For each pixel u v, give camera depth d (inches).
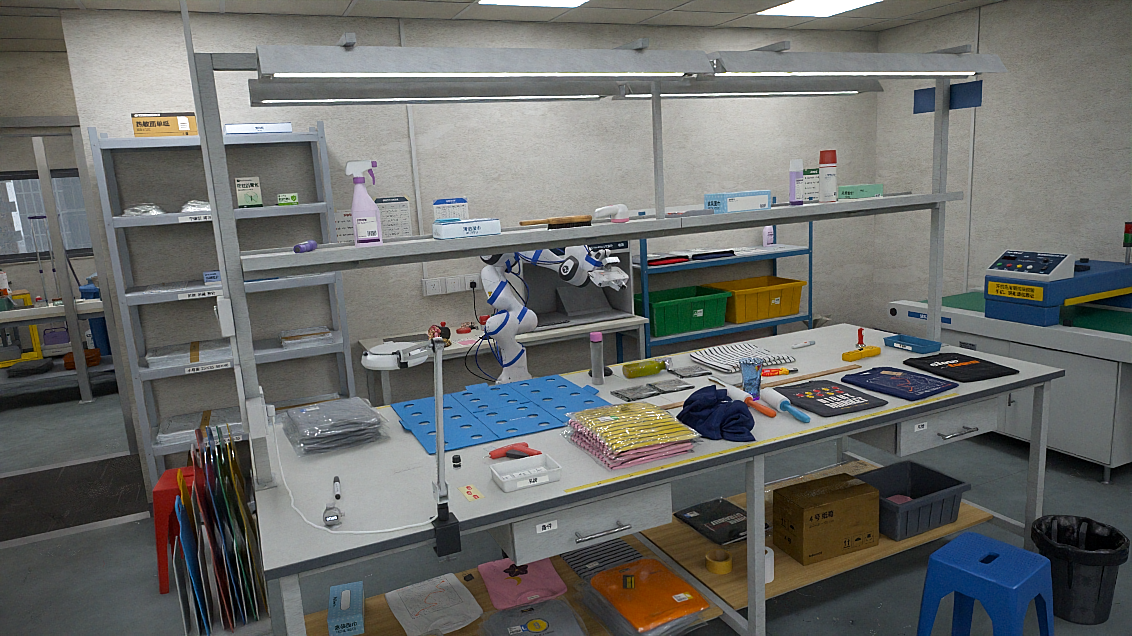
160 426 148.07
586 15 171.18
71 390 265.71
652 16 176.76
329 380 167.72
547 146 180.97
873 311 234.48
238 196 144.72
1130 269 158.15
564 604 96.86
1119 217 166.37
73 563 138.66
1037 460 112.01
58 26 150.87
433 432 98.35
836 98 215.85
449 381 179.64
